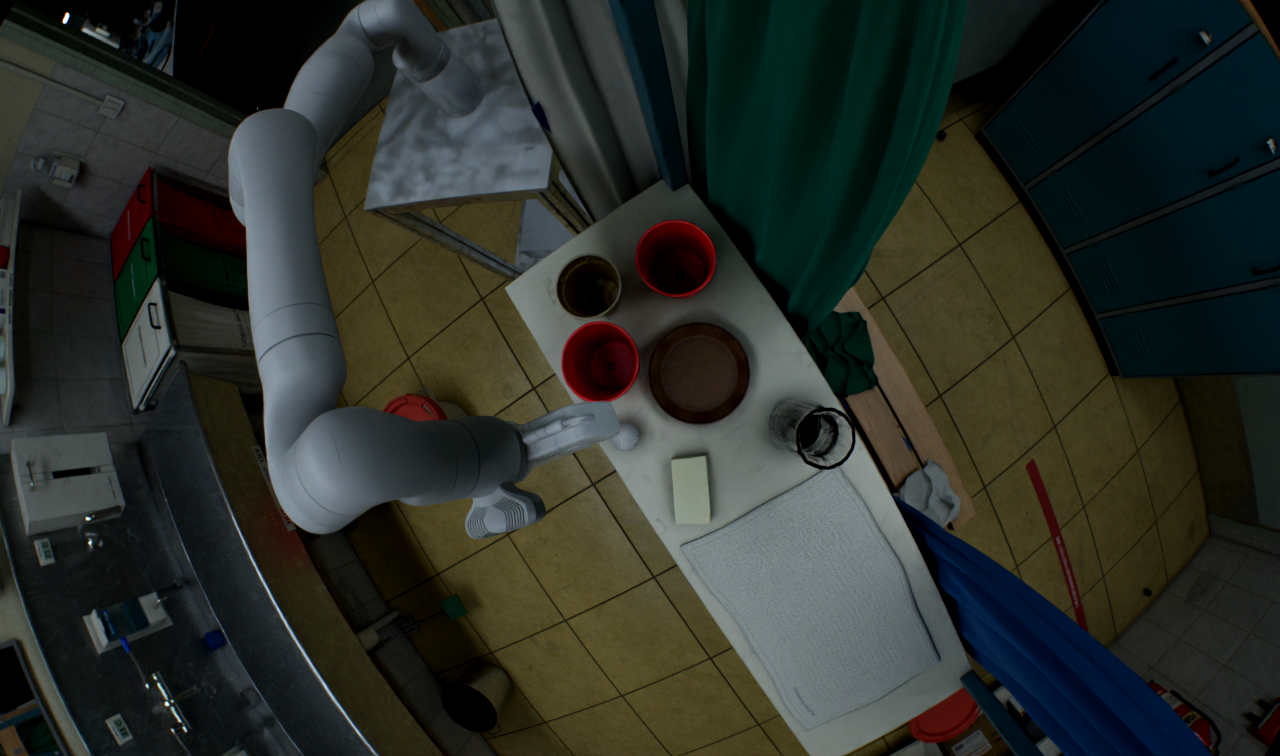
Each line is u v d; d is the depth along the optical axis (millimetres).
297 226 303
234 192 318
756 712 1641
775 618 683
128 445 1081
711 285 702
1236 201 496
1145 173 768
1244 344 624
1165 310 923
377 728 1020
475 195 814
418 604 1896
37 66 470
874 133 241
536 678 1802
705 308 704
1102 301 1230
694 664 1686
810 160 351
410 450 311
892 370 1156
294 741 1015
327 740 1115
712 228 701
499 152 800
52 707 427
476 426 398
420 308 1872
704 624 1679
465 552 1846
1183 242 741
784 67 264
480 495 402
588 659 1760
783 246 557
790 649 678
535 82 434
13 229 630
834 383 1158
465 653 1859
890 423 1158
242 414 1250
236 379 1488
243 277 1546
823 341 1156
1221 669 696
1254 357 595
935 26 141
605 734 1752
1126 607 1312
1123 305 1124
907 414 1149
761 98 349
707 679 1677
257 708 1034
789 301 669
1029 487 1449
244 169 284
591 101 509
